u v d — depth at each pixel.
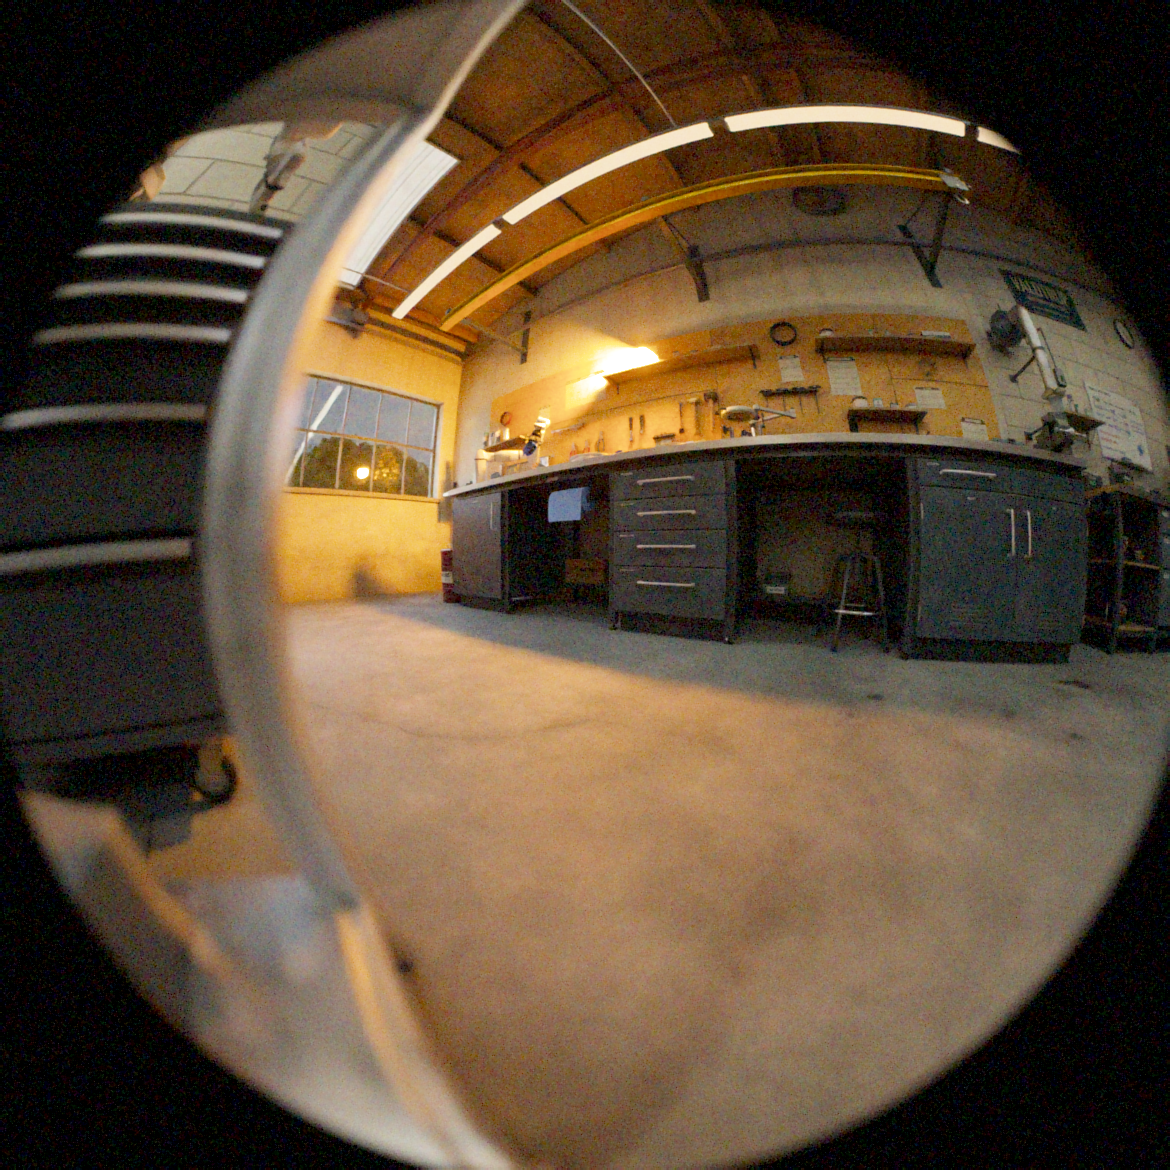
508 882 0.295
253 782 0.108
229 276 0.165
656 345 2.151
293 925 0.085
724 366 1.979
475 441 3.571
